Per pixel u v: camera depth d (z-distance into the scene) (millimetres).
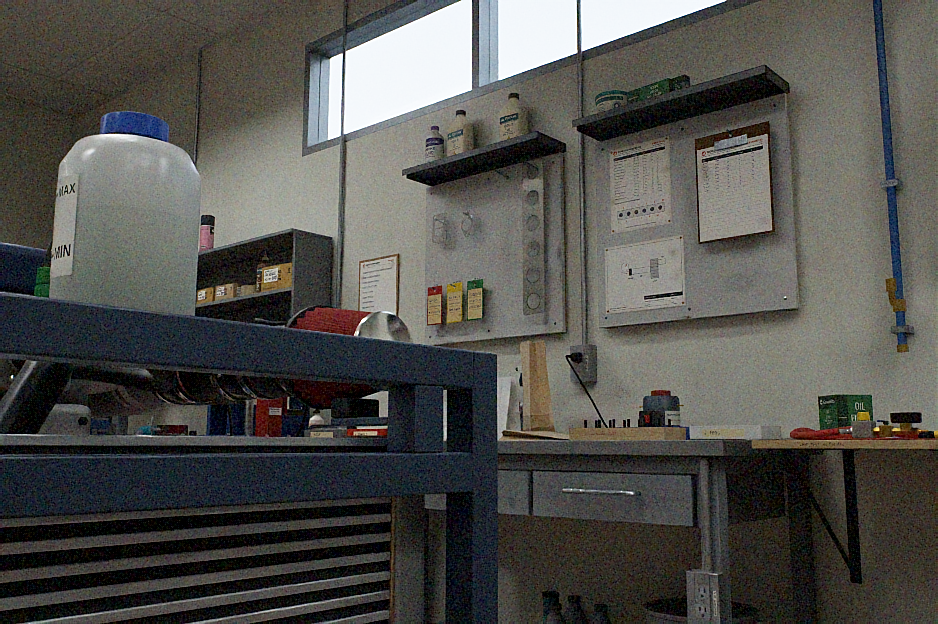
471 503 891
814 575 2275
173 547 697
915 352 2218
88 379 1041
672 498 1986
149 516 681
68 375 888
